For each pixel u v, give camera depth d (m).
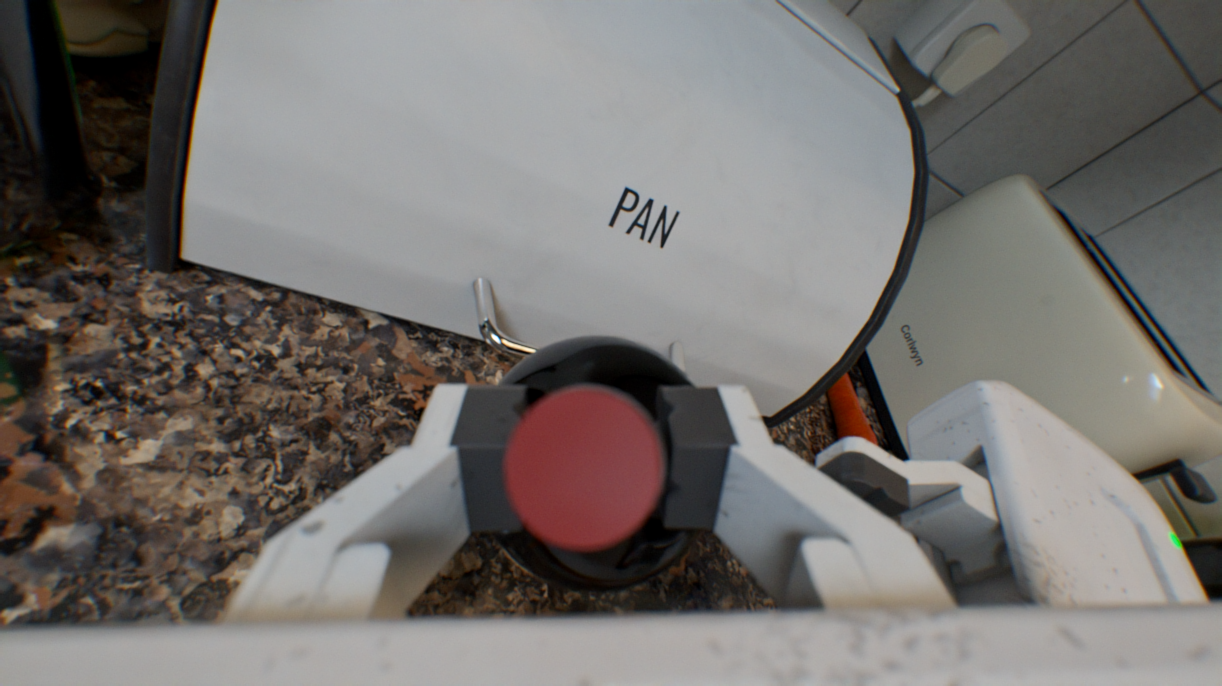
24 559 0.170
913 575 0.059
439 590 0.230
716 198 0.278
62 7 0.234
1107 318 0.378
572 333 0.299
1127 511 0.169
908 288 0.505
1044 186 0.643
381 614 0.056
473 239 0.247
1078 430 0.379
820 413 0.456
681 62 0.257
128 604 0.177
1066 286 0.401
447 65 0.212
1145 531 0.164
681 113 0.260
